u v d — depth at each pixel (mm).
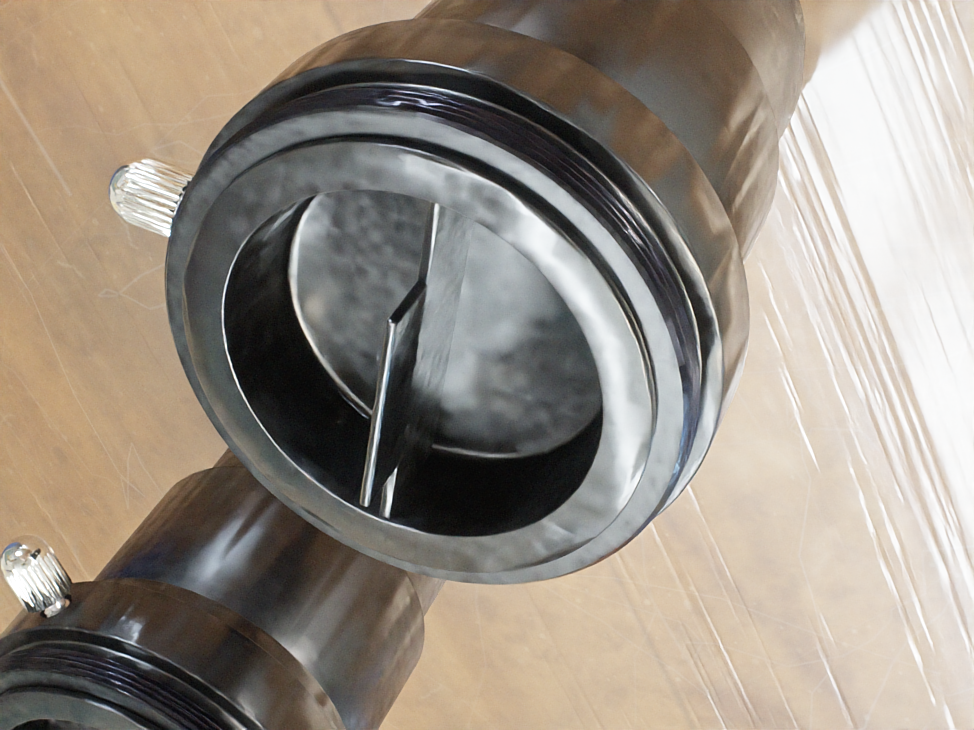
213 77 199
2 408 245
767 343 191
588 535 126
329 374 139
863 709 216
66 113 210
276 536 185
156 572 179
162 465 239
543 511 128
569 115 115
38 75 208
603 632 225
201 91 200
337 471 135
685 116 131
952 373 184
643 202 116
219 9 193
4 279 230
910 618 205
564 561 130
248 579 179
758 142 142
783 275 185
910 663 209
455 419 136
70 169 215
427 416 133
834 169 176
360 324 135
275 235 129
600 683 231
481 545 131
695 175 121
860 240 179
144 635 166
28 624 171
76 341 232
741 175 137
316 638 179
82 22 201
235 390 132
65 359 235
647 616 221
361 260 131
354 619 185
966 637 203
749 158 139
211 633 168
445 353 132
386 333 116
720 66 139
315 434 136
